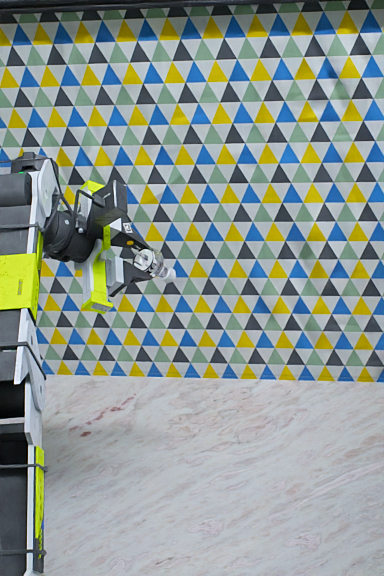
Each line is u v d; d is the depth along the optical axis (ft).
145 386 6.494
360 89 5.561
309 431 5.992
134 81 5.748
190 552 5.283
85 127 5.914
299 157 5.783
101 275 5.003
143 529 5.449
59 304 6.453
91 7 5.540
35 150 6.027
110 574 5.206
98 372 6.625
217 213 6.011
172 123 5.818
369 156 5.714
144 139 5.887
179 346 6.443
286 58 5.554
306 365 6.353
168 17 5.563
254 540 5.313
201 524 5.442
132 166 5.971
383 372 6.286
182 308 6.322
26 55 5.786
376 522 5.343
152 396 6.402
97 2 5.538
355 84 5.554
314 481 5.639
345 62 5.512
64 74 5.797
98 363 6.596
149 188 6.013
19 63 5.813
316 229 5.953
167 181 5.976
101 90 5.803
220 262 6.145
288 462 5.786
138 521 5.502
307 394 6.282
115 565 5.253
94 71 5.761
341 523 5.359
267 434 6.003
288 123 5.708
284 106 5.670
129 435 6.106
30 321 4.315
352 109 5.616
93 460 5.947
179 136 5.845
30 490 4.242
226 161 5.864
